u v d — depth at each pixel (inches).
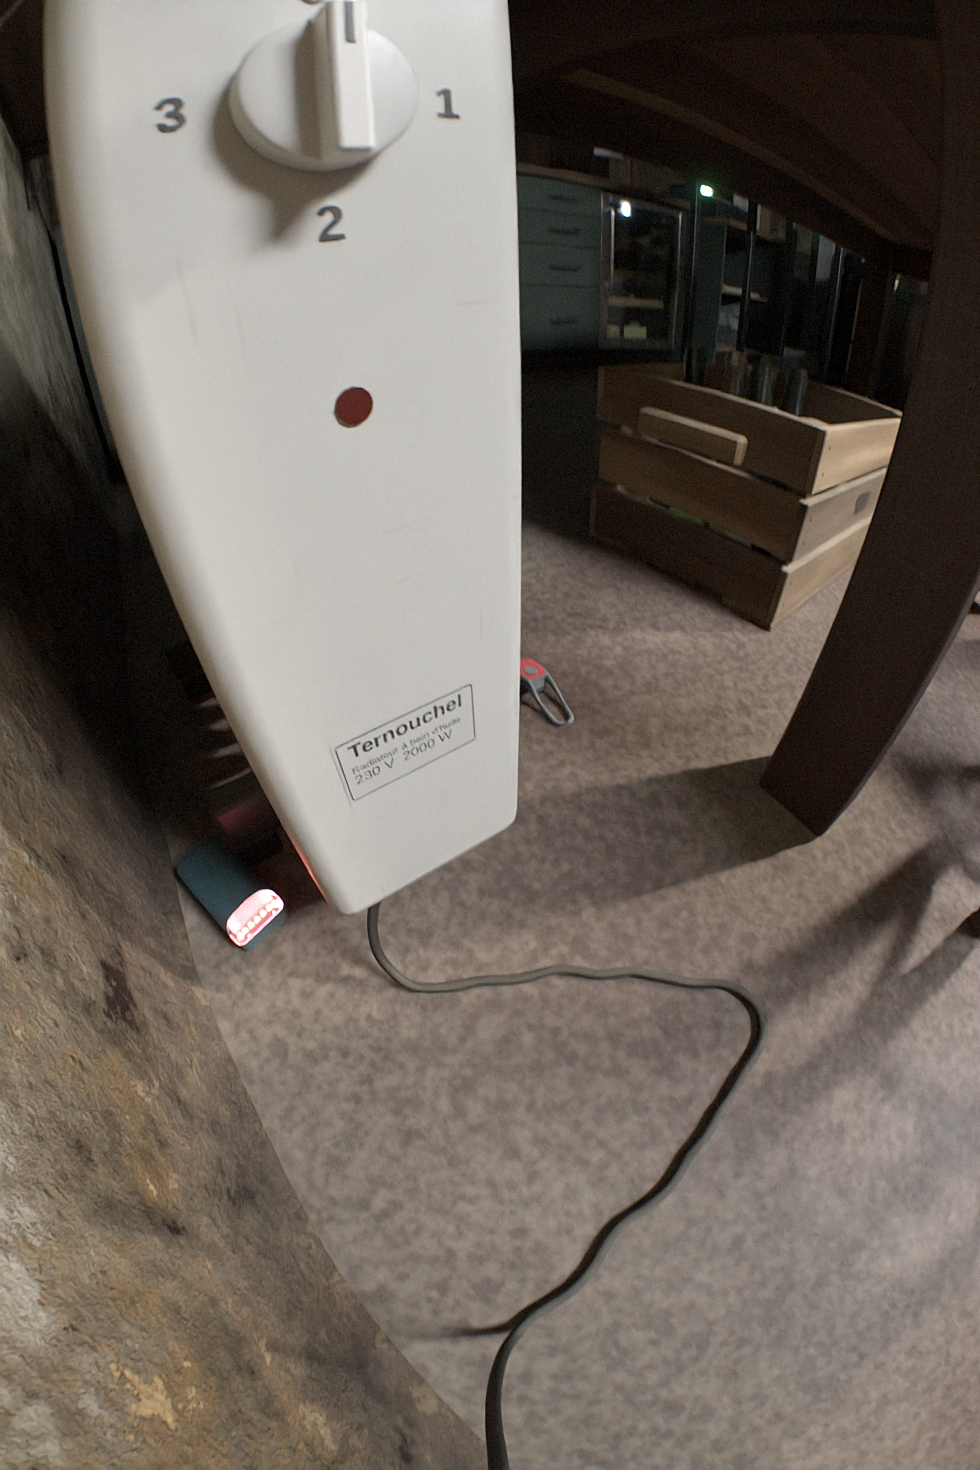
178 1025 11.13
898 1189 8.32
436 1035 13.06
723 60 8.51
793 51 6.14
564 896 15.79
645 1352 6.77
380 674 8.16
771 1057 11.80
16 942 6.36
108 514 40.01
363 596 7.12
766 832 16.82
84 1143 5.02
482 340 5.55
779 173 21.18
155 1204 5.48
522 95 13.41
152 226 2.85
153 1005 10.44
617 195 57.94
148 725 21.79
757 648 23.68
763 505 21.25
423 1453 4.13
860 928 14.00
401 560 7.10
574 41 7.17
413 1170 10.56
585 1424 5.43
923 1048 10.94
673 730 20.25
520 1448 5.02
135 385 3.88
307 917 15.54
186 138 2.34
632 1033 12.79
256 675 6.88
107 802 14.36
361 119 2.53
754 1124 10.62
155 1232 4.94
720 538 24.22
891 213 21.41
